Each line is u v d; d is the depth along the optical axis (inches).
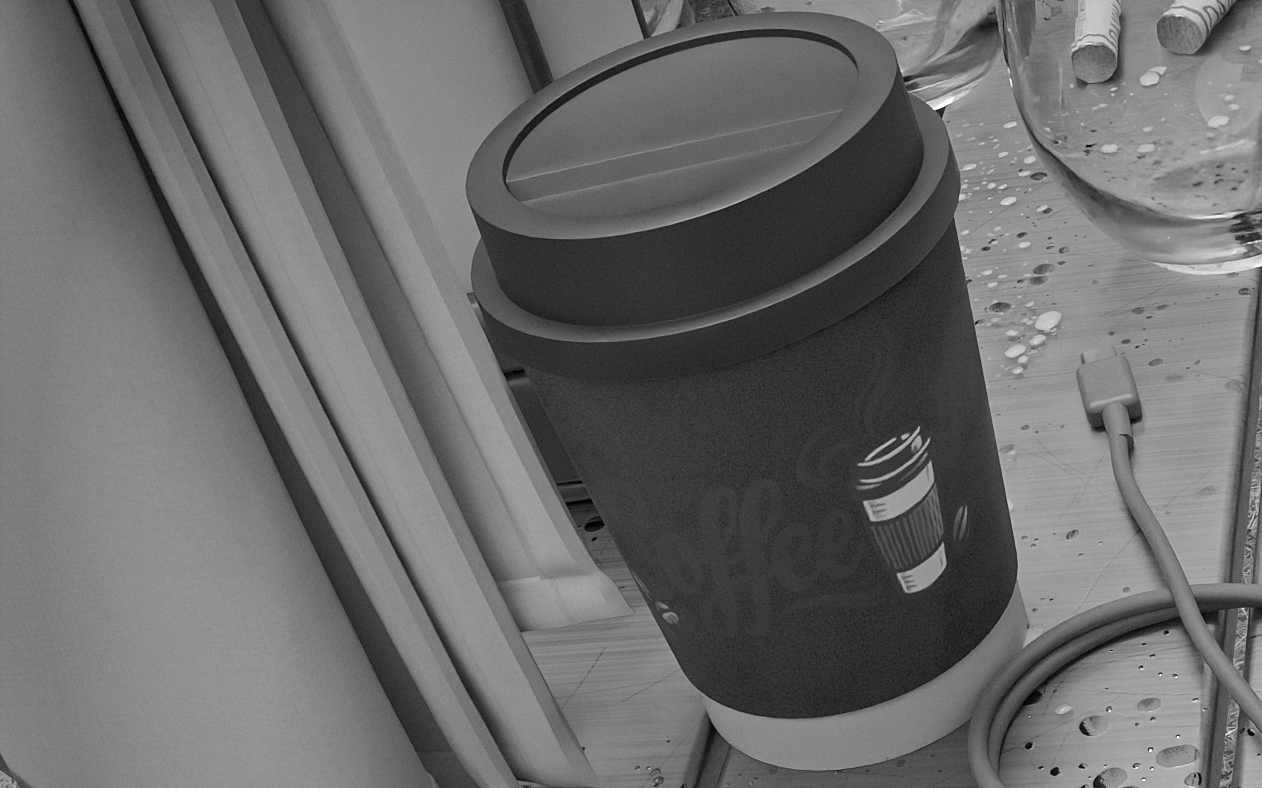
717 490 15.03
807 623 15.82
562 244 14.10
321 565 15.60
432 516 15.37
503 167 15.17
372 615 16.44
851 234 14.40
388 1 17.90
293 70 14.00
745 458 14.84
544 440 20.09
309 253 14.03
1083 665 17.10
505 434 15.24
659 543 15.62
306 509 15.84
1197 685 16.61
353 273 14.83
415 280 14.59
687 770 17.26
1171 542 18.02
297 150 13.78
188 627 15.46
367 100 13.94
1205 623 17.14
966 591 16.33
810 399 14.67
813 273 14.28
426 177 18.87
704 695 17.21
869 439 15.07
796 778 16.87
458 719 16.53
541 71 18.49
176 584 15.19
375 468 15.25
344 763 15.90
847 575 15.61
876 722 16.56
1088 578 17.91
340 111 13.90
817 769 16.87
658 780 17.23
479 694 16.78
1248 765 15.82
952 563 16.10
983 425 16.18
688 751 17.42
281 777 16.05
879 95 14.58
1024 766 16.38
